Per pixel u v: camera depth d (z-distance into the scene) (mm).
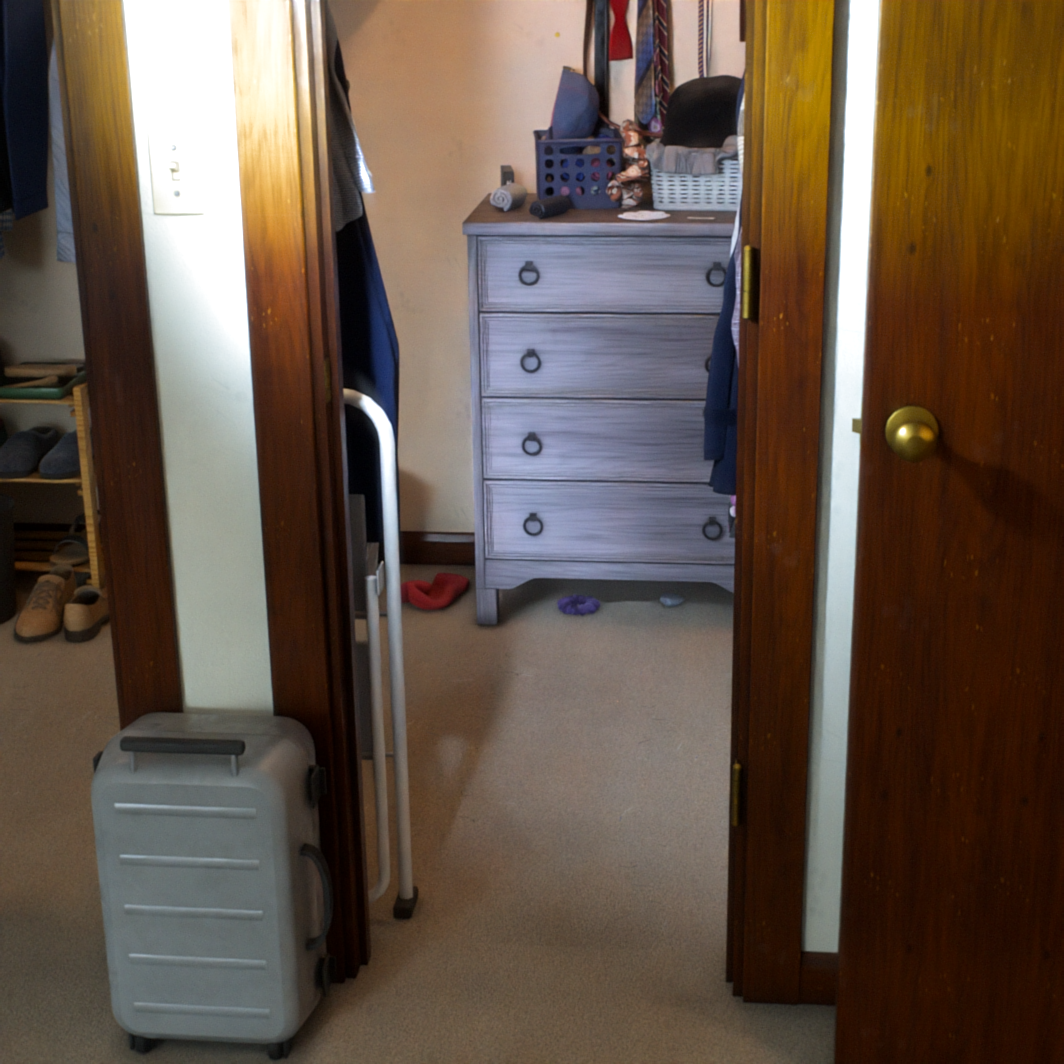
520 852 3196
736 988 2764
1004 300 2209
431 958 2880
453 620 4229
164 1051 2656
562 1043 2661
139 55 2413
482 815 3327
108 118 2428
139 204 2468
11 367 4366
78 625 4119
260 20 2367
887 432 2273
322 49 2426
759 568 2532
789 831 2655
